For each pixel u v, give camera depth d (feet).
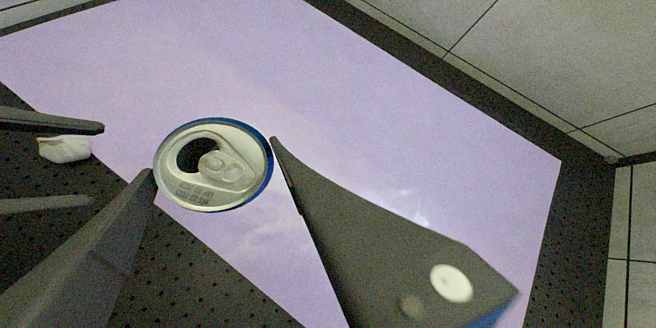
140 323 1.014
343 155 1.578
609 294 1.472
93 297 0.220
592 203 1.810
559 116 2.044
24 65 1.434
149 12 1.820
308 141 1.575
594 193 1.861
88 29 1.641
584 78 1.739
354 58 2.031
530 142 1.979
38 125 0.270
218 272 1.151
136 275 1.085
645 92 1.602
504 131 1.979
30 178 1.178
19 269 1.018
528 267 1.470
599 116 1.868
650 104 1.634
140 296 1.055
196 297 1.091
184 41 1.757
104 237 0.254
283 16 2.101
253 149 0.419
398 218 0.208
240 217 1.280
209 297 1.100
